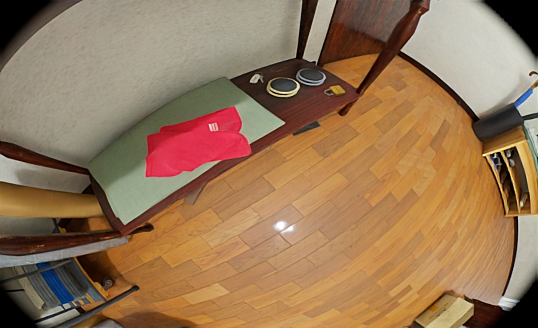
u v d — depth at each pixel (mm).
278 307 401
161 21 168
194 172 374
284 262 462
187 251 470
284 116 418
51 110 160
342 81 464
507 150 349
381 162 555
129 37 164
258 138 397
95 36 102
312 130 591
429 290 356
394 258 445
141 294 392
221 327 356
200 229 494
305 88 449
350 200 518
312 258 464
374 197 519
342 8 284
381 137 585
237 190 531
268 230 495
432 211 491
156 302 385
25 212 112
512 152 336
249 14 253
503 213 421
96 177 344
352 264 450
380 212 502
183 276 439
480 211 462
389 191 523
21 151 109
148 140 373
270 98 436
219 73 455
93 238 227
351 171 546
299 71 445
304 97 438
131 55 215
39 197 171
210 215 508
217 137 360
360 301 391
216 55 370
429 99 676
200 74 415
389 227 485
